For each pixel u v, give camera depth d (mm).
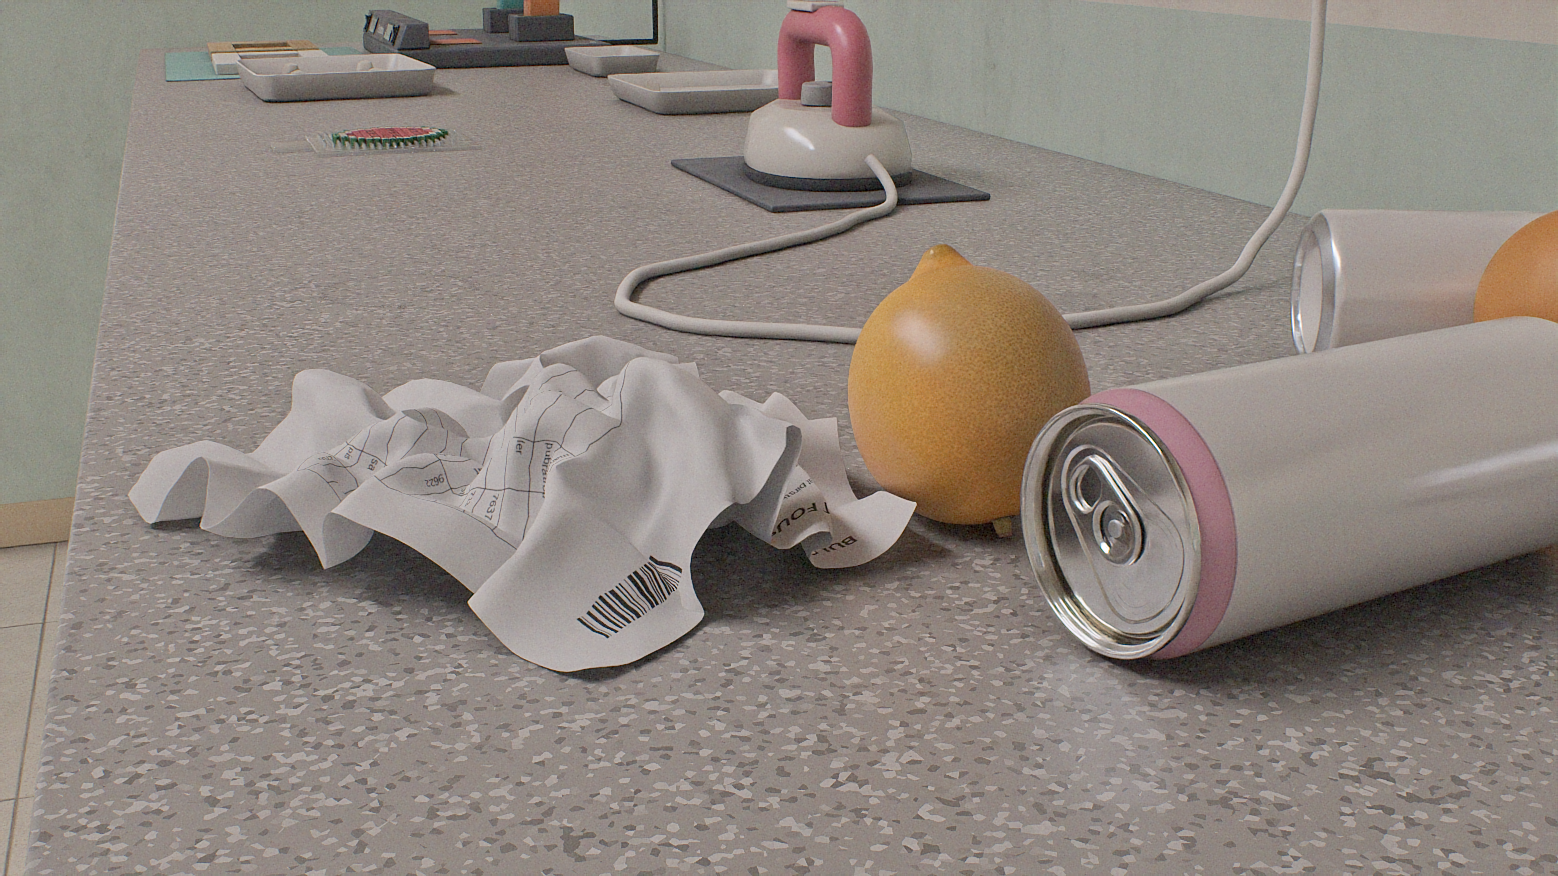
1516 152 767
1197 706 342
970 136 1239
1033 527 378
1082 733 331
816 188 961
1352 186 879
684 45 1992
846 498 454
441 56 1816
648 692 350
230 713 340
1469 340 396
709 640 375
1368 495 354
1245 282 741
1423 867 283
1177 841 292
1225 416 347
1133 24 1063
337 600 397
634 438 408
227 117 1386
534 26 1898
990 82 1258
